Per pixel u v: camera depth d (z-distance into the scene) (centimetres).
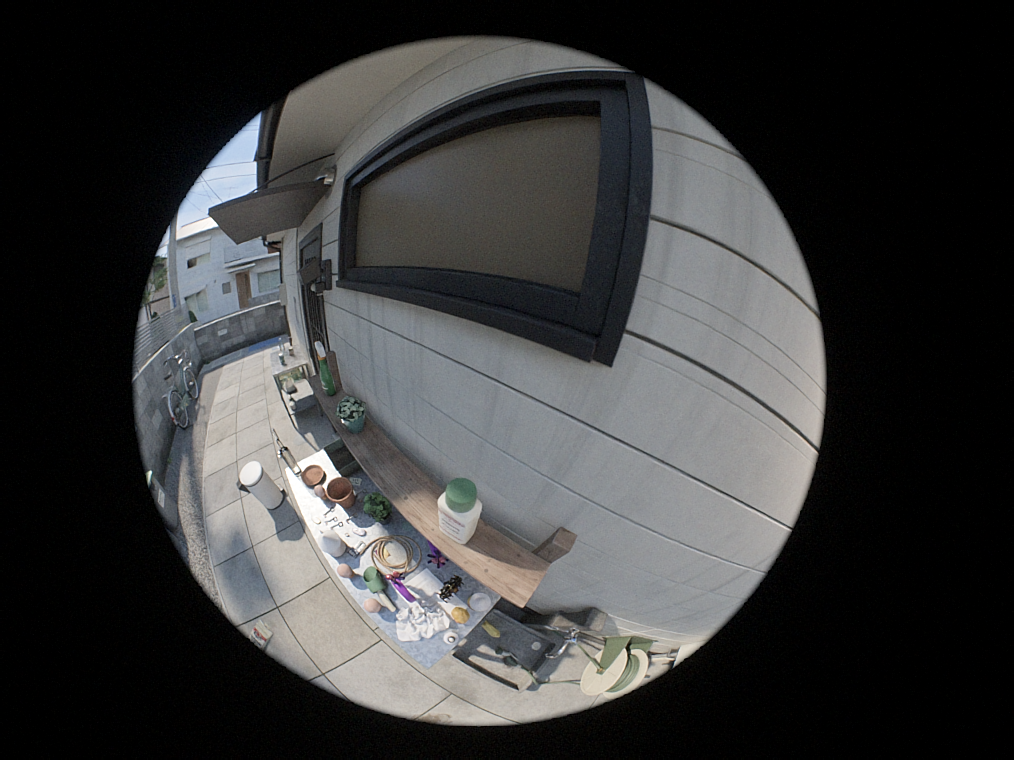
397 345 55.2
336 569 53.4
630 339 22.2
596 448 29.8
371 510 68.3
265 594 48.6
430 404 55.1
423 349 48.4
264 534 91.0
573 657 51.7
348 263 64.3
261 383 263.4
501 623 81.8
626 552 30.5
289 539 99.8
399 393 63.7
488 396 40.6
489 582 31.8
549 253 28.2
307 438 199.0
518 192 26.4
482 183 28.9
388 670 38.9
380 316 56.5
